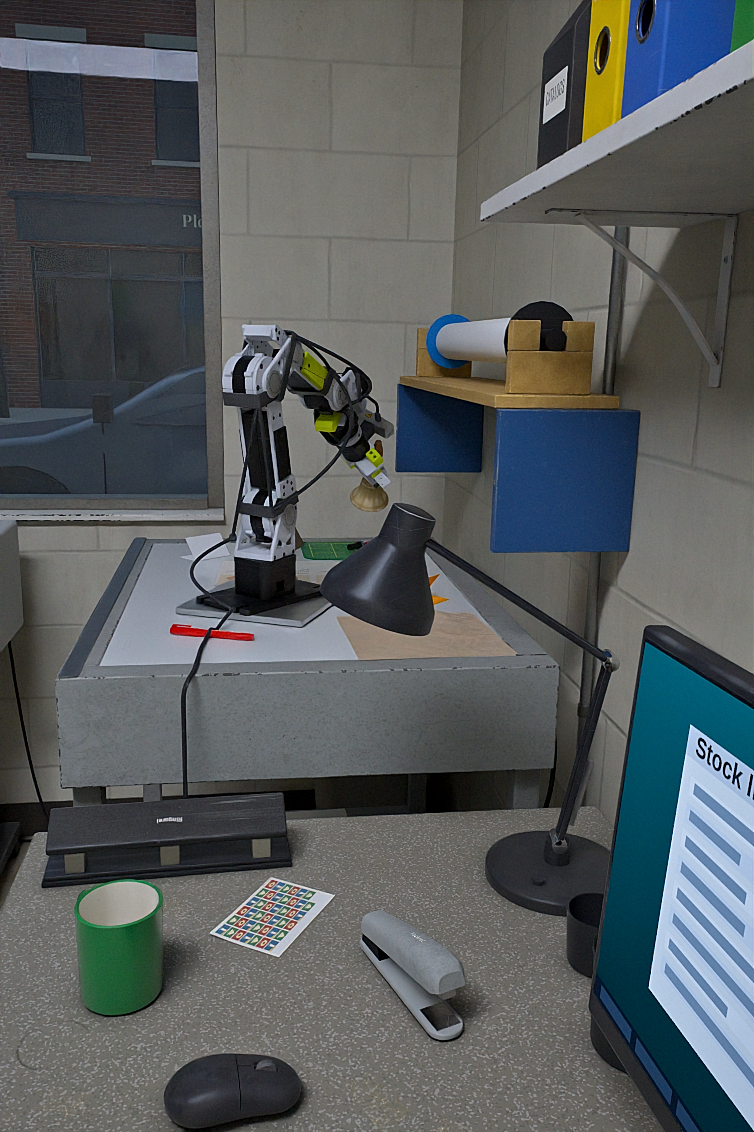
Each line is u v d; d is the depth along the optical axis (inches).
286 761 53.22
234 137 93.44
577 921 38.17
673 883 25.42
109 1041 34.58
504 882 43.98
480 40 86.92
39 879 44.71
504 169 79.28
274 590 63.92
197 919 41.80
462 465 87.20
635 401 53.21
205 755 52.51
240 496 62.73
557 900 42.63
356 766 53.84
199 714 51.93
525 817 51.39
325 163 95.05
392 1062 33.79
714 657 24.74
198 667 52.52
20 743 104.23
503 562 80.55
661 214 41.68
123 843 44.27
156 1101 31.94
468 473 92.78
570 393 54.30
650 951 26.45
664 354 49.55
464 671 53.41
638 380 52.79
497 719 54.33
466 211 92.69
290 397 99.68
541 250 69.66
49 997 36.82
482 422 86.55
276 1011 36.20
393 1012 36.27
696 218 42.74
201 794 108.23
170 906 42.72
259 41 91.88
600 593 58.67
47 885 43.96
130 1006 35.77
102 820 45.07
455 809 100.29
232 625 60.75
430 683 53.30
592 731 43.60
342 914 42.34
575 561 63.03
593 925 40.34
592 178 33.83
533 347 53.43
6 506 100.10
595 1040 34.34
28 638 101.77
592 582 57.77
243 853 46.21
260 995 37.06
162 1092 32.32
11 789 105.26
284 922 41.62
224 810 46.15
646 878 26.79
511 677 53.86
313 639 58.18
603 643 58.28
